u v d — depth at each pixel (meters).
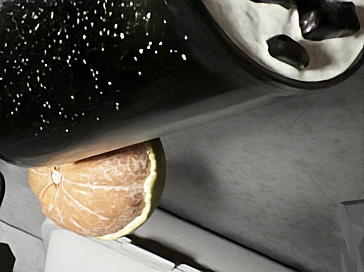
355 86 0.234
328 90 0.242
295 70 0.138
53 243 0.388
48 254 0.391
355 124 0.253
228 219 0.385
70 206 0.284
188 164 0.343
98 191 0.279
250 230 0.386
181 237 0.396
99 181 0.277
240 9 0.133
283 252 0.394
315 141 0.275
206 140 0.313
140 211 0.294
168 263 0.364
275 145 0.291
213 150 0.319
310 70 0.143
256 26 0.136
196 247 0.394
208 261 0.389
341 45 0.152
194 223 0.413
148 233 0.391
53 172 0.288
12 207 0.552
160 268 0.372
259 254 0.406
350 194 0.301
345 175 0.289
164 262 0.364
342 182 0.295
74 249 0.379
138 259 0.374
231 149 0.311
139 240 0.386
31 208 0.531
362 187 0.292
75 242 0.379
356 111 0.246
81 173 0.278
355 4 0.160
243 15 0.134
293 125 0.271
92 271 0.376
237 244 0.407
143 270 0.377
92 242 0.379
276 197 0.335
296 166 0.299
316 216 0.335
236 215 0.375
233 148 0.309
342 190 0.301
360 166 0.278
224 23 0.128
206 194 0.367
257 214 0.362
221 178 0.342
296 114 0.264
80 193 0.280
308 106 0.256
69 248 0.379
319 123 0.263
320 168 0.292
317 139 0.273
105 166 0.277
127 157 0.281
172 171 0.359
